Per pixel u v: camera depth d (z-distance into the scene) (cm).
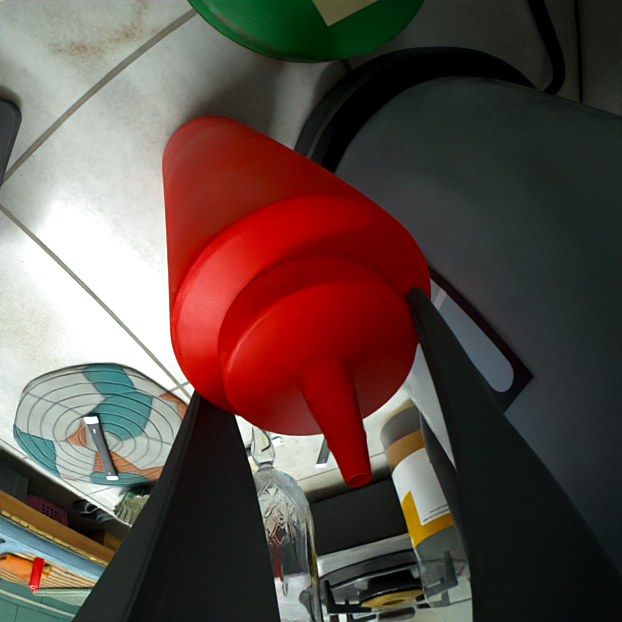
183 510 7.3
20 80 13.7
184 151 10.5
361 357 5.1
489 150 5.4
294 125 13.3
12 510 174.9
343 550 31.7
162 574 6.7
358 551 30.5
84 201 18.8
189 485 7.5
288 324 5.0
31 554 180.5
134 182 17.5
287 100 12.4
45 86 13.9
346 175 11.5
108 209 19.0
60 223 20.1
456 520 14.6
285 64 11.0
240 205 5.2
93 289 23.5
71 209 19.3
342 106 10.5
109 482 42.4
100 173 17.4
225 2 7.6
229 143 8.1
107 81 13.4
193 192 7.4
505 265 5.4
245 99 12.9
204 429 8.1
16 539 171.3
